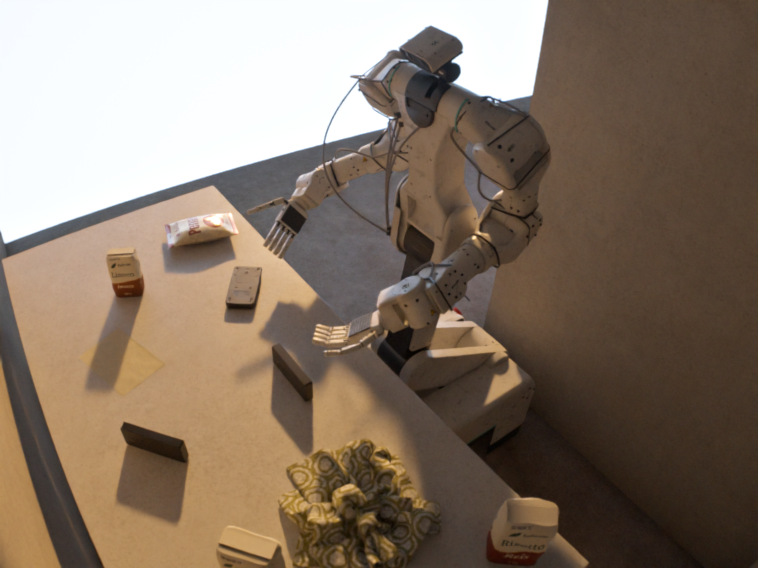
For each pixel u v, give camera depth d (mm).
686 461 1761
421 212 1613
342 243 3217
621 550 1869
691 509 1786
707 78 1315
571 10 1590
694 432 1704
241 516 1170
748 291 1412
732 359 1515
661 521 1926
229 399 1415
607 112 1628
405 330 1789
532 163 1301
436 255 1560
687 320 1621
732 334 1494
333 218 3401
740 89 1246
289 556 1107
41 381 1398
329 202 3532
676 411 1749
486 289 2978
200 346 1547
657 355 1758
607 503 2030
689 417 1708
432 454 1325
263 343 1571
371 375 1506
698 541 1786
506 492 1250
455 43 1232
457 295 1346
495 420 2002
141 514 1145
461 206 1491
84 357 1479
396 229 1672
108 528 1106
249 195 3554
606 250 1811
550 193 1934
